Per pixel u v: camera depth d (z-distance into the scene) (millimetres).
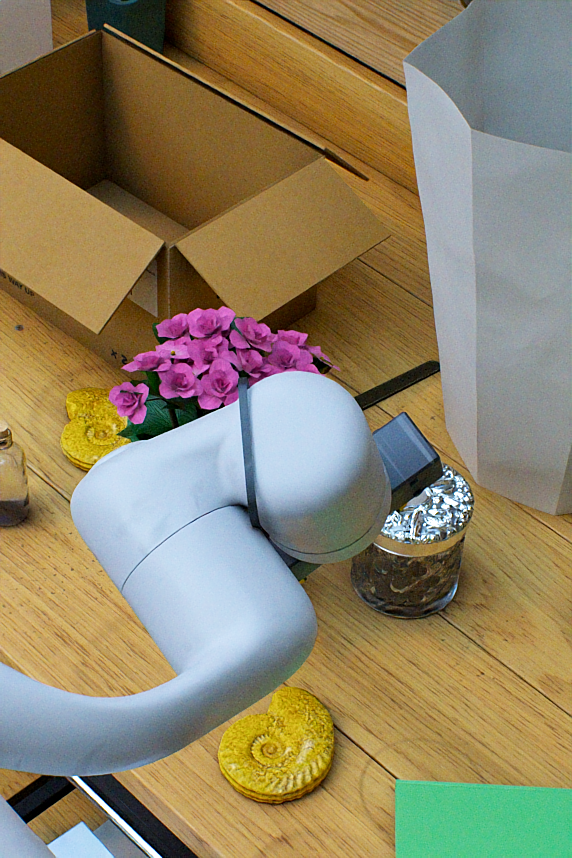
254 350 1371
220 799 1334
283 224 1575
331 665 1431
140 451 885
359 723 1390
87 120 1824
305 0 1921
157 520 869
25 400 1643
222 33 2018
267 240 1561
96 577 1489
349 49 1906
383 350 1715
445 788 1337
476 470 1576
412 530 1401
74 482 1569
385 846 1310
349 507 896
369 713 1398
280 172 1686
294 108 1985
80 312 1527
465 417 1558
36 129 1774
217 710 848
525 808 1326
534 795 1335
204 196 1788
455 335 1507
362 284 1787
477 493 1579
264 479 870
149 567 868
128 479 877
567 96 1541
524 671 1435
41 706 810
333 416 873
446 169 1381
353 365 1697
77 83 1785
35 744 819
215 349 1318
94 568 1496
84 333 1688
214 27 2023
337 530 921
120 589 890
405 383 1678
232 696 849
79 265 1543
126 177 1866
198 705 834
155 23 2021
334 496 870
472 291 1419
